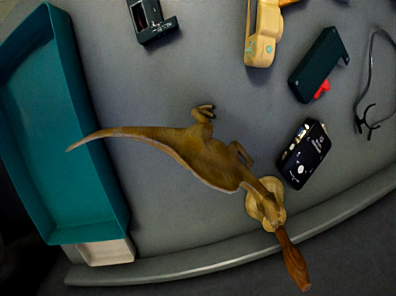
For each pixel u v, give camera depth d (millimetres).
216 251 314
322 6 201
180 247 339
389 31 202
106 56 223
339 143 272
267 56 179
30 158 269
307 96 224
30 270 400
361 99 245
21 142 257
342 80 236
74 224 318
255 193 182
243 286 261
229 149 196
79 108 207
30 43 201
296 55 226
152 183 289
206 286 282
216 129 261
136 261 344
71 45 199
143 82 237
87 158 270
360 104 248
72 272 346
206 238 331
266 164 281
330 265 225
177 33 218
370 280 173
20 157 257
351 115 255
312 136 240
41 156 268
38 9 154
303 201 310
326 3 199
